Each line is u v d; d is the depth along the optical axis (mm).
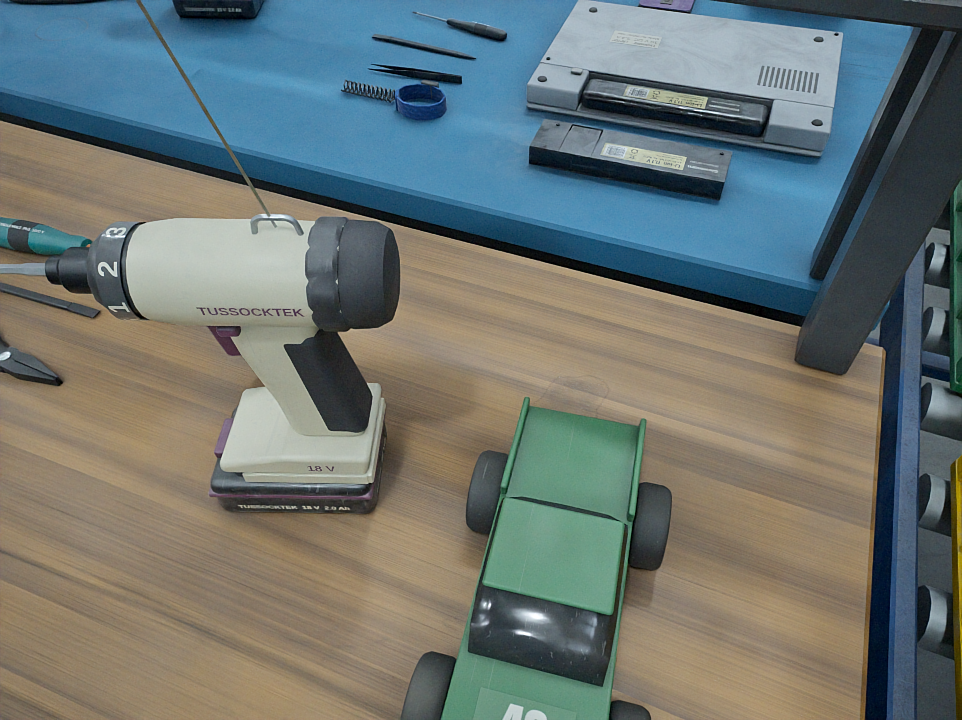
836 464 539
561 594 379
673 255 695
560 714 365
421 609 473
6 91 906
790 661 449
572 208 740
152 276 361
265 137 832
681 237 708
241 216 740
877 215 481
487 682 376
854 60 918
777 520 510
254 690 443
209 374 605
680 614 468
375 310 367
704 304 648
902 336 789
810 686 440
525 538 400
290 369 421
